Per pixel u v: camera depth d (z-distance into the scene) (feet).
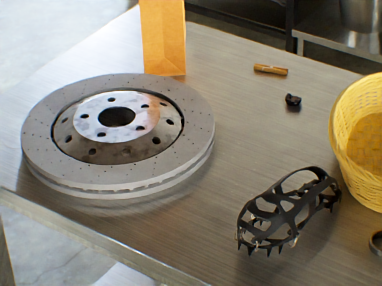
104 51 6.824
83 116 5.895
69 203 5.447
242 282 4.869
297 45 12.281
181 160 5.544
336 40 11.055
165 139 5.710
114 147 5.612
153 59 6.441
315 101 6.185
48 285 8.907
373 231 5.141
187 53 6.751
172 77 6.500
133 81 6.266
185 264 4.996
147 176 5.435
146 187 5.468
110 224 5.282
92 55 6.786
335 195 5.300
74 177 5.457
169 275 5.031
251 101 6.218
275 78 6.432
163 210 5.360
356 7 10.956
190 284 4.958
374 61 11.882
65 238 9.434
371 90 5.935
